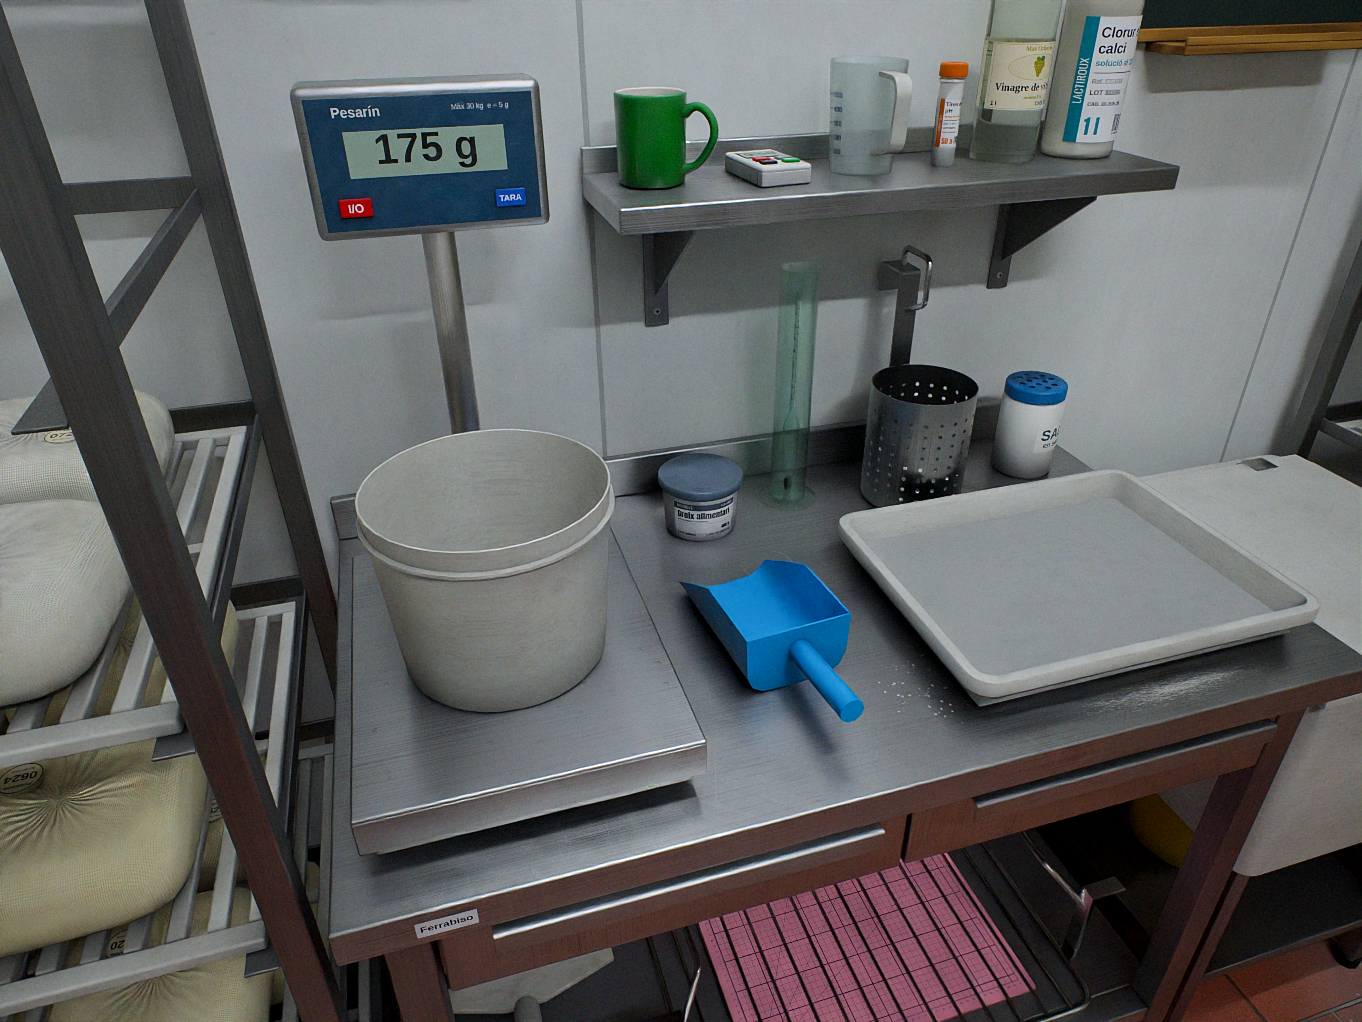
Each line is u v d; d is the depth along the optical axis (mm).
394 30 974
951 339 1380
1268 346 1582
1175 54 1193
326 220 894
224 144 979
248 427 1078
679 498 1178
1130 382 1529
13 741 626
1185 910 1237
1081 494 1257
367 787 762
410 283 1107
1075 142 1141
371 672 885
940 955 1412
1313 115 1374
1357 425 1603
